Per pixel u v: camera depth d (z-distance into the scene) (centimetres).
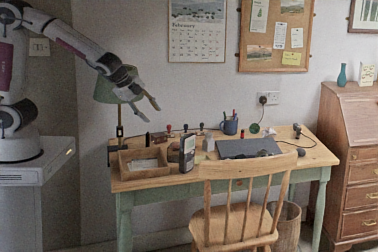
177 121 266.7
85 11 230.7
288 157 214.3
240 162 201.7
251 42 270.5
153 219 279.4
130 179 212.3
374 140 275.6
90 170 254.8
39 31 178.8
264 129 280.1
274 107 291.5
